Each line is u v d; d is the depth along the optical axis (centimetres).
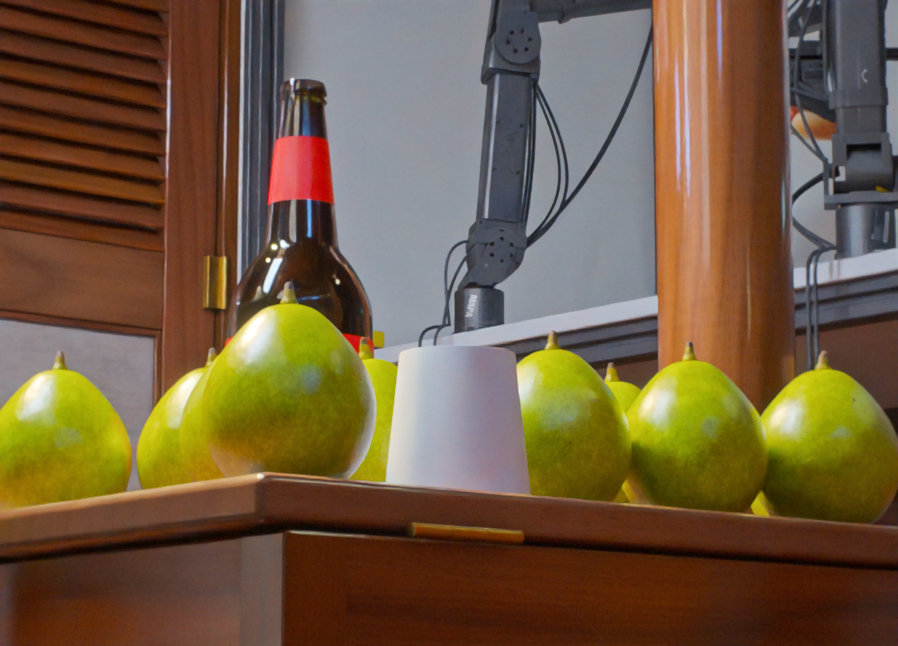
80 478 128.1
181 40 353.0
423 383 116.2
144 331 342.8
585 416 121.6
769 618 119.6
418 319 345.0
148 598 109.4
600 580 112.8
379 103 345.5
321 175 143.4
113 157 344.8
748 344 163.3
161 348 344.4
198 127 352.9
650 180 379.7
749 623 118.7
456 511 107.9
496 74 297.7
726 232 164.5
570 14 301.6
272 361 108.8
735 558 119.7
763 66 167.2
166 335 344.6
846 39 250.5
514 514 110.0
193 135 352.1
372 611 104.2
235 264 352.3
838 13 250.5
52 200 336.9
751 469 125.5
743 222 164.7
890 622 125.3
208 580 105.9
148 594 109.5
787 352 165.0
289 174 143.0
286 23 336.3
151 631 108.9
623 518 114.3
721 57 166.6
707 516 118.0
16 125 333.9
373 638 104.0
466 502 108.3
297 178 142.8
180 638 107.1
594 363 273.9
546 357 124.1
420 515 106.5
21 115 336.2
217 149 355.3
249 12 330.7
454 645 106.8
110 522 110.3
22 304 330.5
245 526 103.0
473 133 356.5
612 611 113.0
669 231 166.9
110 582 112.0
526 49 297.9
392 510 105.6
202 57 355.0
